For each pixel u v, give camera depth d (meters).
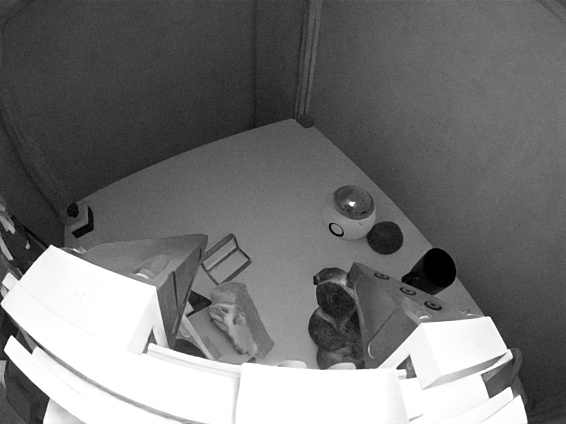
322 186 0.652
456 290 0.477
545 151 0.278
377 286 0.096
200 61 1.037
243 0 0.876
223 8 0.865
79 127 0.853
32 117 0.603
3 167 0.484
